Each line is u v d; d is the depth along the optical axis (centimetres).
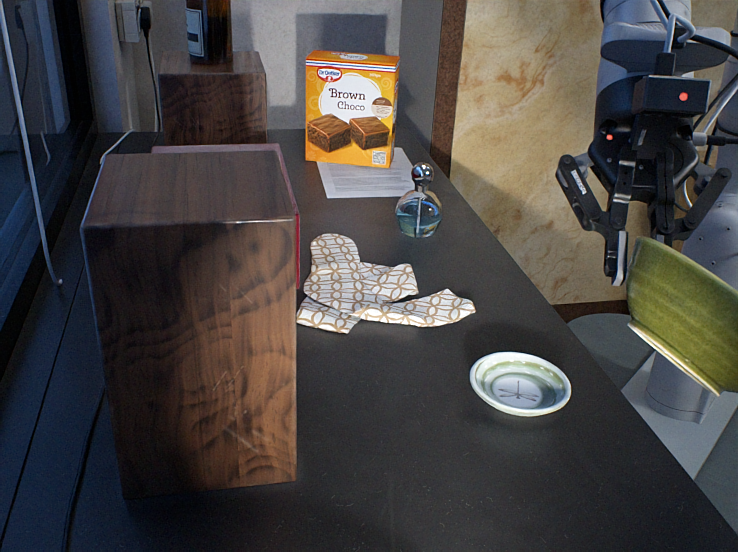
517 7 143.0
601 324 133.0
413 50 162.7
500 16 143.2
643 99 49.2
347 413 68.4
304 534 55.6
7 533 54.6
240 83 110.1
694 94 48.5
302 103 177.3
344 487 60.0
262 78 110.4
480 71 147.7
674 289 46.8
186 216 48.3
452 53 144.7
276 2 165.2
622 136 57.7
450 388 72.4
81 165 119.5
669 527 57.6
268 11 165.8
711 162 153.7
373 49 174.3
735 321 44.6
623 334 130.3
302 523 56.5
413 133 166.5
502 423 68.0
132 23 139.6
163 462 56.7
